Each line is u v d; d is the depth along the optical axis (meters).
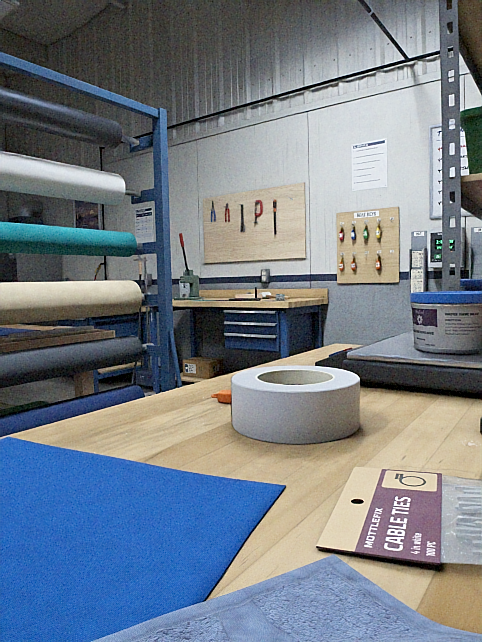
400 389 0.606
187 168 4.594
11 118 1.908
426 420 0.469
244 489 0.320
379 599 0.198
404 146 3.372
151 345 2.560
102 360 2.291
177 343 4.868
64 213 5.835
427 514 0.269
